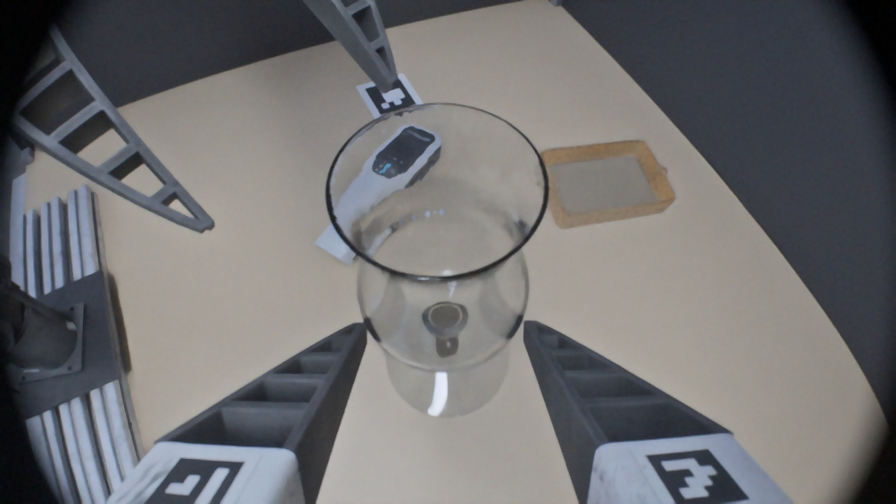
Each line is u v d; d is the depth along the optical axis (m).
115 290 0.464
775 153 0.566
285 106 0.621
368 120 0.627
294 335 0.470
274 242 0.519
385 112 0.638
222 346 0.454
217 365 0.444
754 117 0.575
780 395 0.507
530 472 0.436
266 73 0.649
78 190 0.489
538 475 0.435
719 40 0.574
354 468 0.417
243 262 0.502
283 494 0.068
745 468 0.068
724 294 0.566
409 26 0.742
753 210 0.635
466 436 0.445
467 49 0.730
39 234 0.467
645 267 0.569
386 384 0.459
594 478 0.077
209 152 0.568
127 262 0.481
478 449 0.440
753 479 0.065
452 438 0.442
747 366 0.521
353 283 0.507
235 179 0.553
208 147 0.572
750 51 0.539
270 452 0.074
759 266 0.597
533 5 0.823
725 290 0.569
